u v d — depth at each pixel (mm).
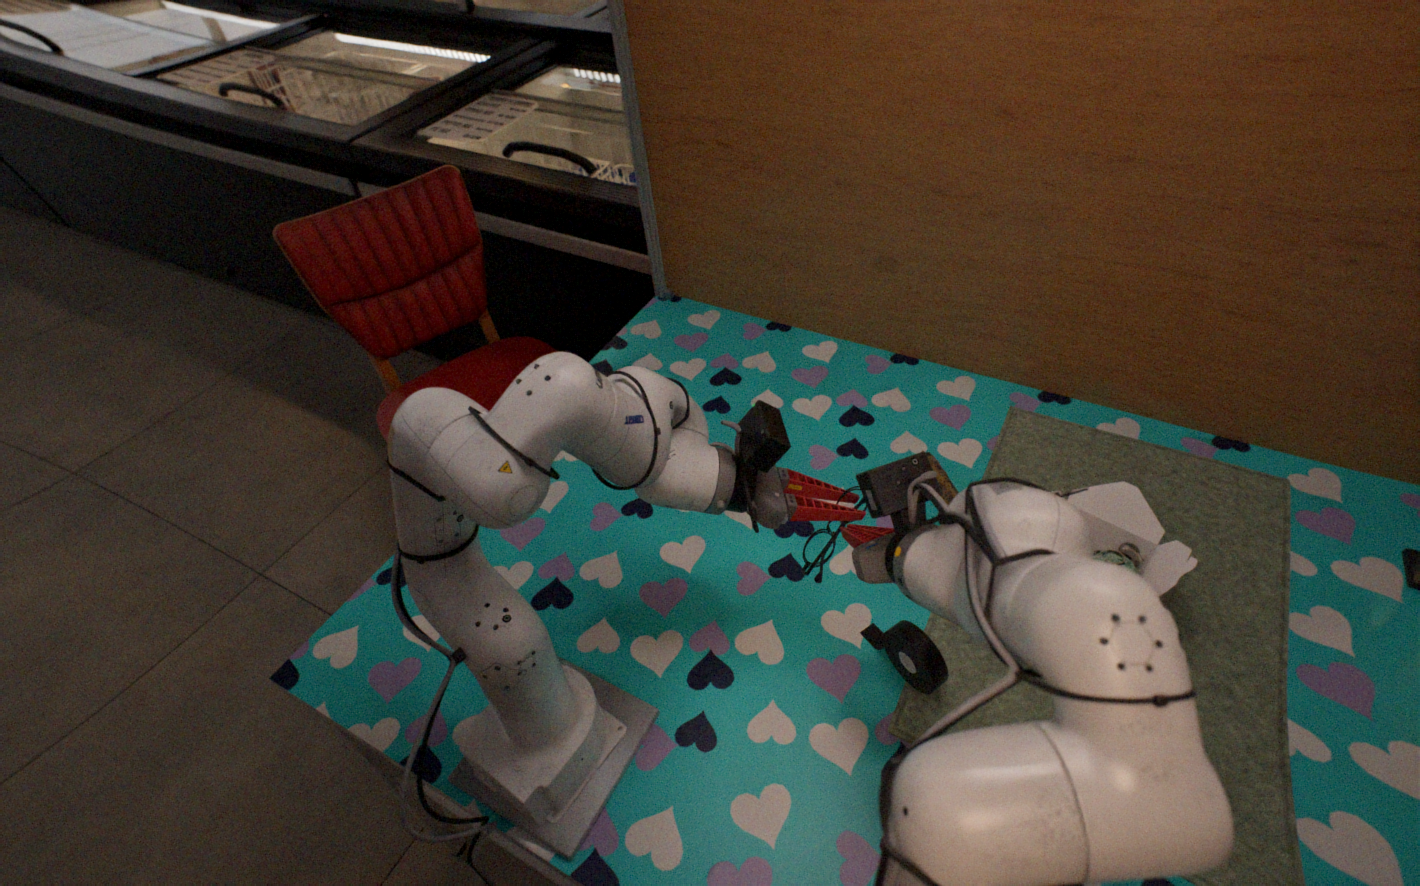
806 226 1344
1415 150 897
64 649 1930
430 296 1863
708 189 1399
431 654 1035
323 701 997
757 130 1272
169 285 3166
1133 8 922
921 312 1341
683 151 1373
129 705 1802
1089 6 941
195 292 3113
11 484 2368
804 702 947
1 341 2926
